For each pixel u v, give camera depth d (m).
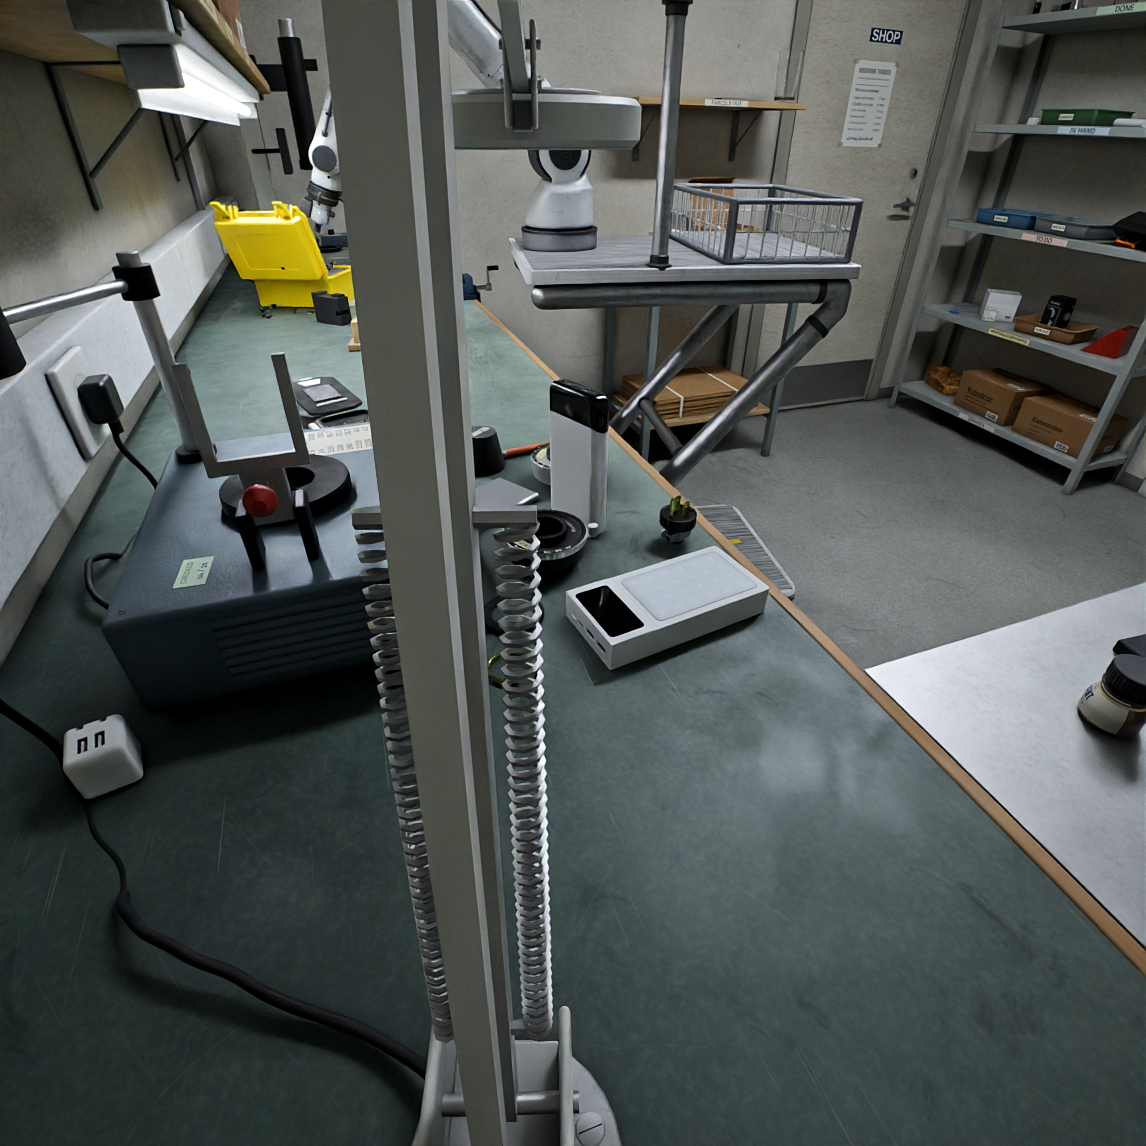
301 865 0.337
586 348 2.680
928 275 2.914
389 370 0.077
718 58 2.229
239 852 0.343
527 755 0.399
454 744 0.100
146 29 0.404
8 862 0.334
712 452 2.809
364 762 0.394
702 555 0.543
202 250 1.308
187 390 0.358
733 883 0.331
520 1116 0.197
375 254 0.072
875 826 0.358
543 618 0.509
